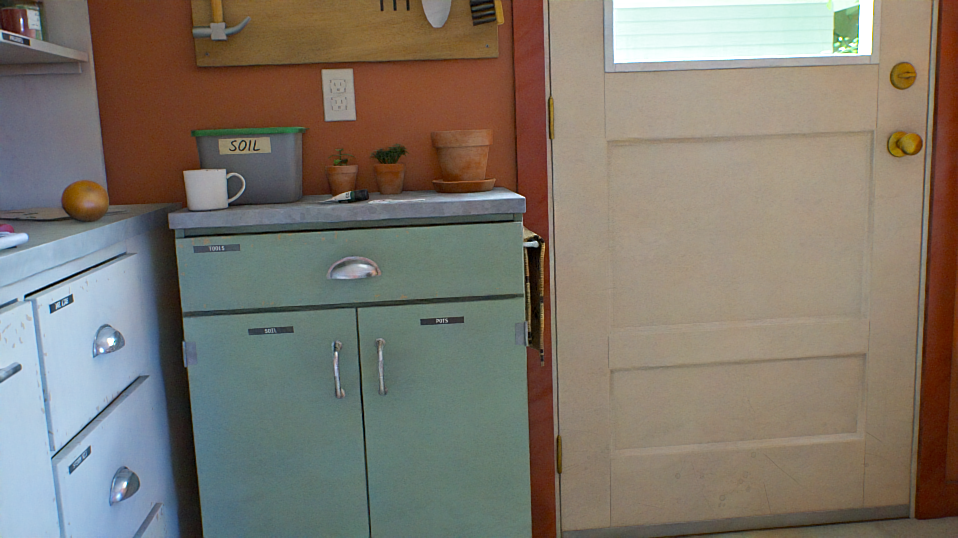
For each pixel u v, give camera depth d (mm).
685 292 2058
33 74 1758
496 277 1646
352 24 1856
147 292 1638
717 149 2010
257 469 1660
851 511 2173
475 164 1805
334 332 1632
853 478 2164
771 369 2110
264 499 1671
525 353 1676
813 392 2130
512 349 1671
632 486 2110
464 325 1655
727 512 2145
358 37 1862
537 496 2071
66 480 1169
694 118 1981
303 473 1670
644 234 2026
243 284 1602
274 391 1639
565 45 1926
